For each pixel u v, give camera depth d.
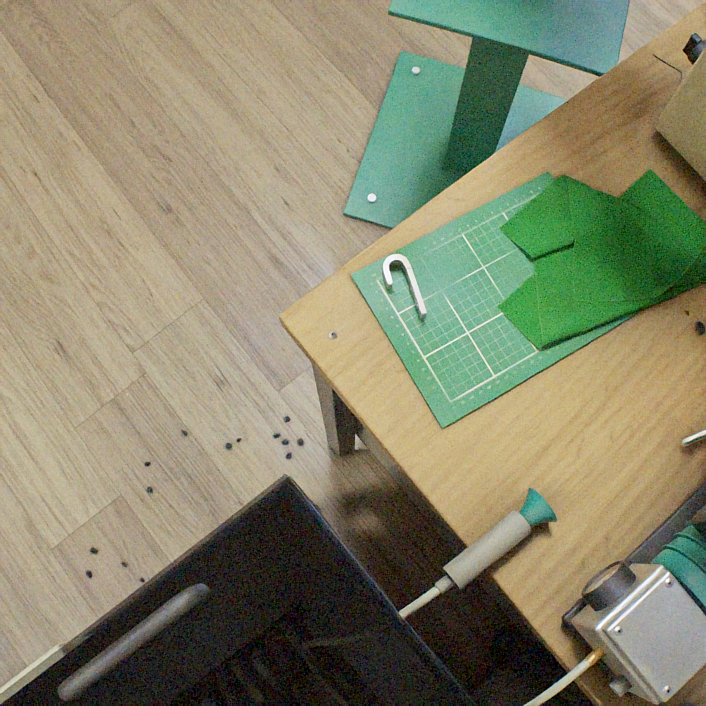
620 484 0.741
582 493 0.739
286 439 1.596
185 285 1.682
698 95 0.719
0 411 1.614
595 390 0.763
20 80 1.811
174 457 1.594
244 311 1.668
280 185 1.738
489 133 1.539
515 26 1.079
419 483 0.742
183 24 1.846
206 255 1.698
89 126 1.777
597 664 0.700
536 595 0.716
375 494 1.578
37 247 1.704
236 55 1.822
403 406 0.759
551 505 0.737
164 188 1.737
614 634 0.599
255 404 1.621
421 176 1.729
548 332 0.764
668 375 0.767
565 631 0.708
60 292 1.678
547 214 0.802
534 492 0.708
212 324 1.661
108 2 1.866
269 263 1.694
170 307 1.670
